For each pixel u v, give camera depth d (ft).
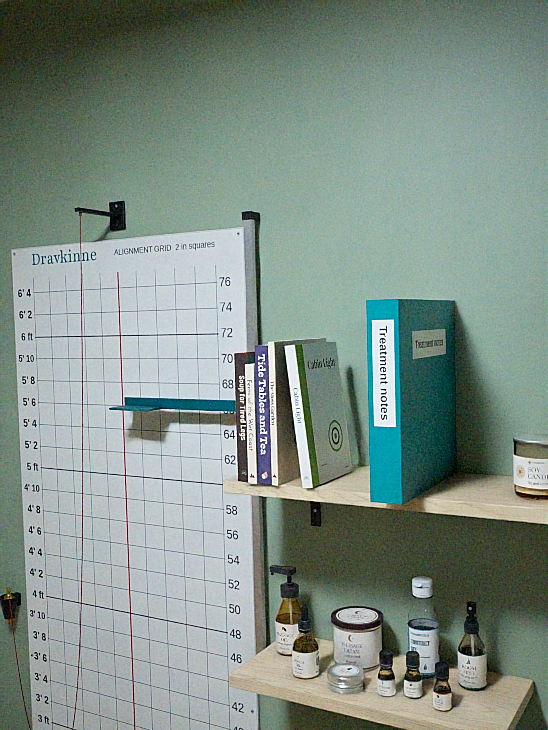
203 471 5.346
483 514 3.752
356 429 4.812
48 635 6.163
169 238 5.369
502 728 3.863
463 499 3.839
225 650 5.345
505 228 4.306
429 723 3.949
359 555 4.852
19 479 6.265
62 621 6.079
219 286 5.195
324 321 4.874
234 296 5.143
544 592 4.320
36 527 6.156
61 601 6.072
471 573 4.514
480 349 4.413
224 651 5.350
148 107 5.432
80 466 5.892
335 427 4.473
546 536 4.297
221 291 5.189
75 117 5.758
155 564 5.598
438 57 4.430
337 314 4.828
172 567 5.525
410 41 4.503
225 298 5.177
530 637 4.372
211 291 5.228
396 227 4.610
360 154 4.693
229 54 5.092
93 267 5.715
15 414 6.244
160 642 5.617
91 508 5.863
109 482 5.762
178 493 5.461
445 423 4.321
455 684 4.338
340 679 4.254
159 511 5.552
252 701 5.262
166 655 5.598
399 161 4.578
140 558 5.662
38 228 6.004
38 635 6.217
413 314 3.880
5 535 6.382
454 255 4.453
